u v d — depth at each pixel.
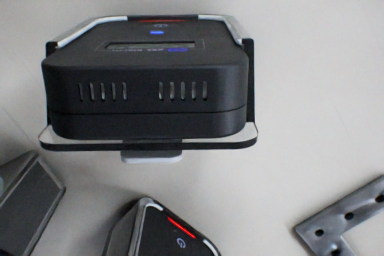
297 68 0.193
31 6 0.182
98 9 0.182
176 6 0.181
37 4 0.181
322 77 0.195
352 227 0.228
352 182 0.221
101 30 0.156
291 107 0.202
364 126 0.206
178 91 0.104
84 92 0.104
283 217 0.231
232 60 0.105
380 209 0.222
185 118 0.107
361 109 0.202
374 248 0.240
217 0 0.180
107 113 0.107
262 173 0.219
